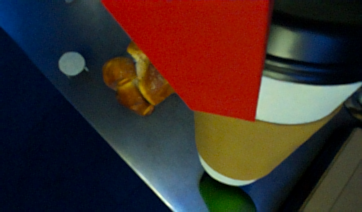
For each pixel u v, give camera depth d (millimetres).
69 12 424
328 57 54
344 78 56
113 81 353
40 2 421
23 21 407
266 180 401
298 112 68
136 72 366
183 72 51
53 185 1143
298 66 55
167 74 55
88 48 413
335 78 56
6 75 1240
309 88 59
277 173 407
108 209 1153
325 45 52
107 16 434
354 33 51
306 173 415
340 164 382
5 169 1128
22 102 1219
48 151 1178
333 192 368
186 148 394
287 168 412
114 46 421
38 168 1152
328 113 75
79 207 1136
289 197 400
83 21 424
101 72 405
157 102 364
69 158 1186
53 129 1209
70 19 421
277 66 57
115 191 1179
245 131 80
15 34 399
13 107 1206
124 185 1193
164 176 378
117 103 396
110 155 1219
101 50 415
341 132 433
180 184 378
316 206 358
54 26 413
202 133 106
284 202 396
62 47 406
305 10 61
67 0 420
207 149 111
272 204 392
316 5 64
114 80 351
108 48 418
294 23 52
